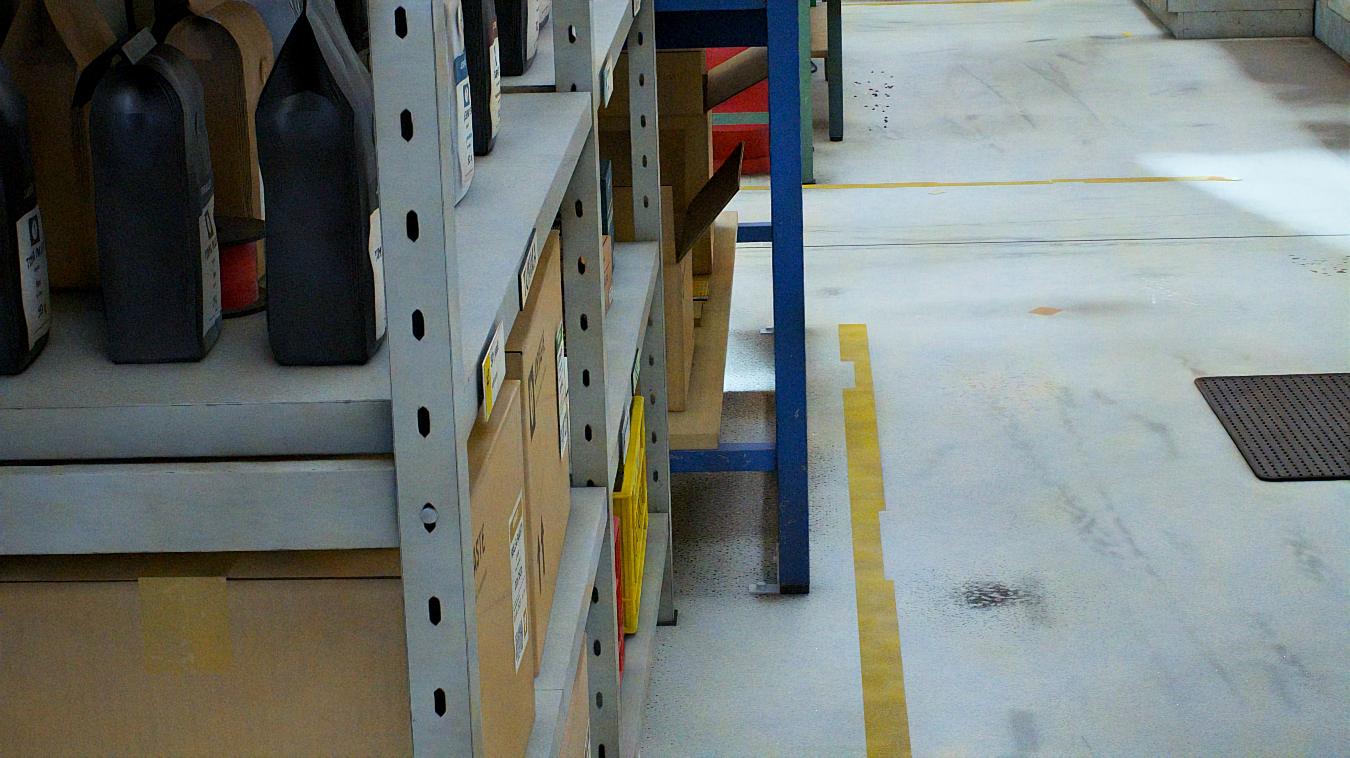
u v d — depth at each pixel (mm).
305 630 1492
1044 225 5765
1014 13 8825
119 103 1474
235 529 1419
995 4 9041
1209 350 4757
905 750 3120
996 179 6248
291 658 1497
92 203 1669
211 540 1421
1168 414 4388
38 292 1523
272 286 1484
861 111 7160
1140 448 4215
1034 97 7288
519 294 1723
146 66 1468
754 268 5464
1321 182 6108
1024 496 4004
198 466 1419
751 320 5059
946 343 4857
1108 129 6807
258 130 1461
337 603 1488
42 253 1533
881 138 6782
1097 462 4153
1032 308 5082
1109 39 8232
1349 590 3581
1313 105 7048
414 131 1349
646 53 3344
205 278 1511
